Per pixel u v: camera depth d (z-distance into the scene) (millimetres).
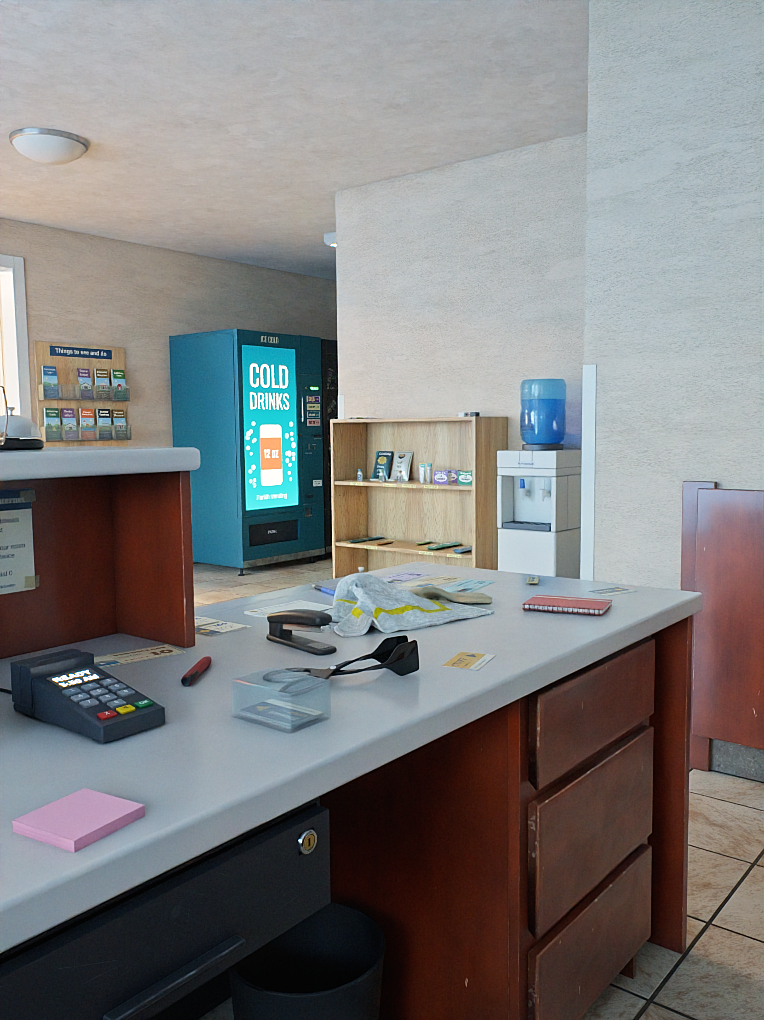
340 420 4955
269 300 7741
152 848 728
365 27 3121
